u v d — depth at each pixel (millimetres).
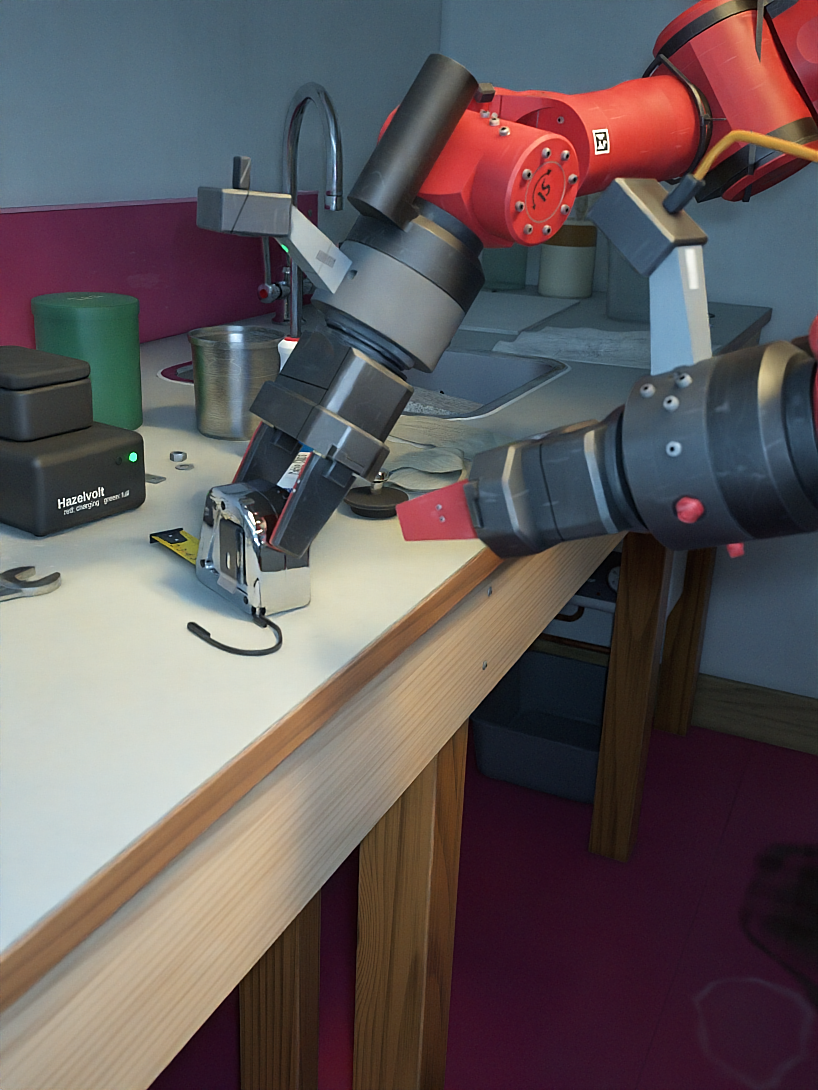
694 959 1714
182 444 1048
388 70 2034
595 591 2179
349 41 1889
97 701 580
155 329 1531
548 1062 1512
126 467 841
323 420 647
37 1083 459
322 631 671
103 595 709
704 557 2220
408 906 976
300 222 638
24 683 595
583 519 532
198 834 512
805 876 1920
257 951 624
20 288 1290
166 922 529
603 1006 1614
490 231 672
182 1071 1474
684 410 496
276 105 1724
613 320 1870
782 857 1968
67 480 797
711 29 784
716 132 800
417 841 950
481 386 1553
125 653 633
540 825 2032
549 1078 1487
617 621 1805
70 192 1353
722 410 484
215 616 686
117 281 1442
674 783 2182
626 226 510
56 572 726
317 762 652
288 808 627
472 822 2032
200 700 585
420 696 789
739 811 2100
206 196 626
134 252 1462
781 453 472
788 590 2244
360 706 694
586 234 2062
